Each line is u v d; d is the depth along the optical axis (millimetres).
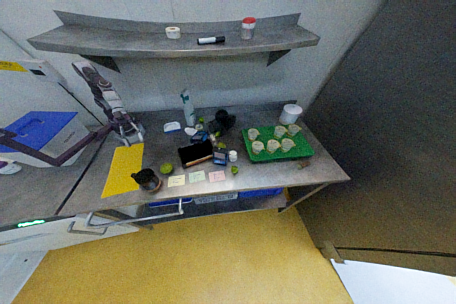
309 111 1188
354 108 865
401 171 720
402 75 700
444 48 621
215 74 925
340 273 1223
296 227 1408
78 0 669
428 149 651
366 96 811
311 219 1309
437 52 631
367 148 822
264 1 708
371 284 1207
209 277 1194
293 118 955
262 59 891
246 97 1089
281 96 1123
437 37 634
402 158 712
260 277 1195
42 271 1286
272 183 736
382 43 760
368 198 851
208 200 1270
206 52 613
